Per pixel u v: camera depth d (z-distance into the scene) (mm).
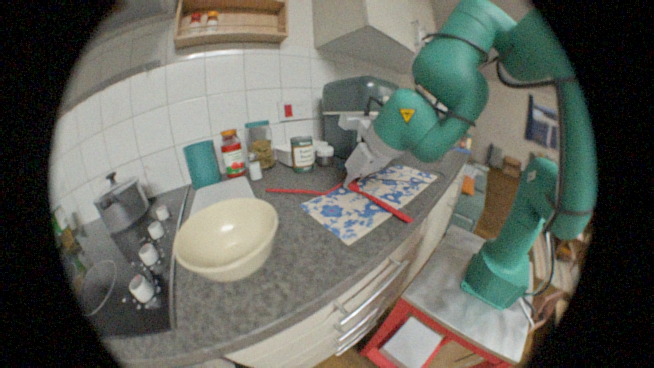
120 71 193
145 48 227
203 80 423
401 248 372
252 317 134
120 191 206
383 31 429
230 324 121
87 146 169
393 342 459
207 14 314
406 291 255
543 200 86
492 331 109
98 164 223
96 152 208
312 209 335
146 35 203
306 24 559
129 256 156
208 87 445
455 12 101
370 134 266
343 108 551
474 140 3343
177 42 278
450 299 210
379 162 314
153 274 146
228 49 429
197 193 382
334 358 557
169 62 316
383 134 240
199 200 345
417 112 191
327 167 567
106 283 80
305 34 579
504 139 2623
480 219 1414
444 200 600
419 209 308
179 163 461
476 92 133
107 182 265
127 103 262
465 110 151
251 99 558
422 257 736
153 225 220
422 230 468
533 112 1625
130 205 237
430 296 231
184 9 240
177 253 132
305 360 331
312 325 237
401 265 302
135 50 201
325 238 257
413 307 236
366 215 304
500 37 79
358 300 324
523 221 133
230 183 435
